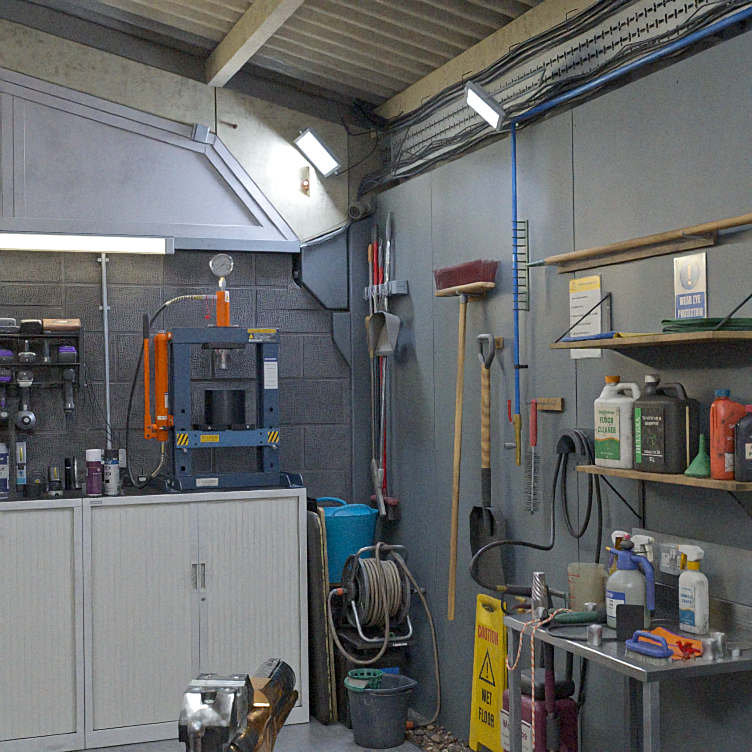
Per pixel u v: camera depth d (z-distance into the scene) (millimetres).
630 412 3490
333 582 5452
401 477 5545
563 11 4103
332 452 5827
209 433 5254
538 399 4254
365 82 5604
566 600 3814
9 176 5288
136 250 5418
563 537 4126
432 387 5193
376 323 5575
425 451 5273
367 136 5897
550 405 4172
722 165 3282
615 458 3523
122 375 5460
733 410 3072
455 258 4954
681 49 3434
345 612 5362
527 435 4369
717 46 3298
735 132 3228
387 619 5098
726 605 3256
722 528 3296
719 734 3317
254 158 5684
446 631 5074
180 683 5056
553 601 4197
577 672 4045
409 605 5193
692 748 3435
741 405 3087
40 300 5331
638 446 3404
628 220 3726
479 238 4736
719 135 3293
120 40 5588
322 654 5150
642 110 3648
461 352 4706
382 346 5516
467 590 4871
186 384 5232
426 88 5237
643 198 3647
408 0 4573
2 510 4789
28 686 4828
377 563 5141
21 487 5214
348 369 5864
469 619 4855
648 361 3630
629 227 3721
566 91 4089
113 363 5446
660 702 3585
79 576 4894
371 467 5676
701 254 3367
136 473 5477
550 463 4209
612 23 3850
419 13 4621
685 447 3294
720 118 3288
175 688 5047
